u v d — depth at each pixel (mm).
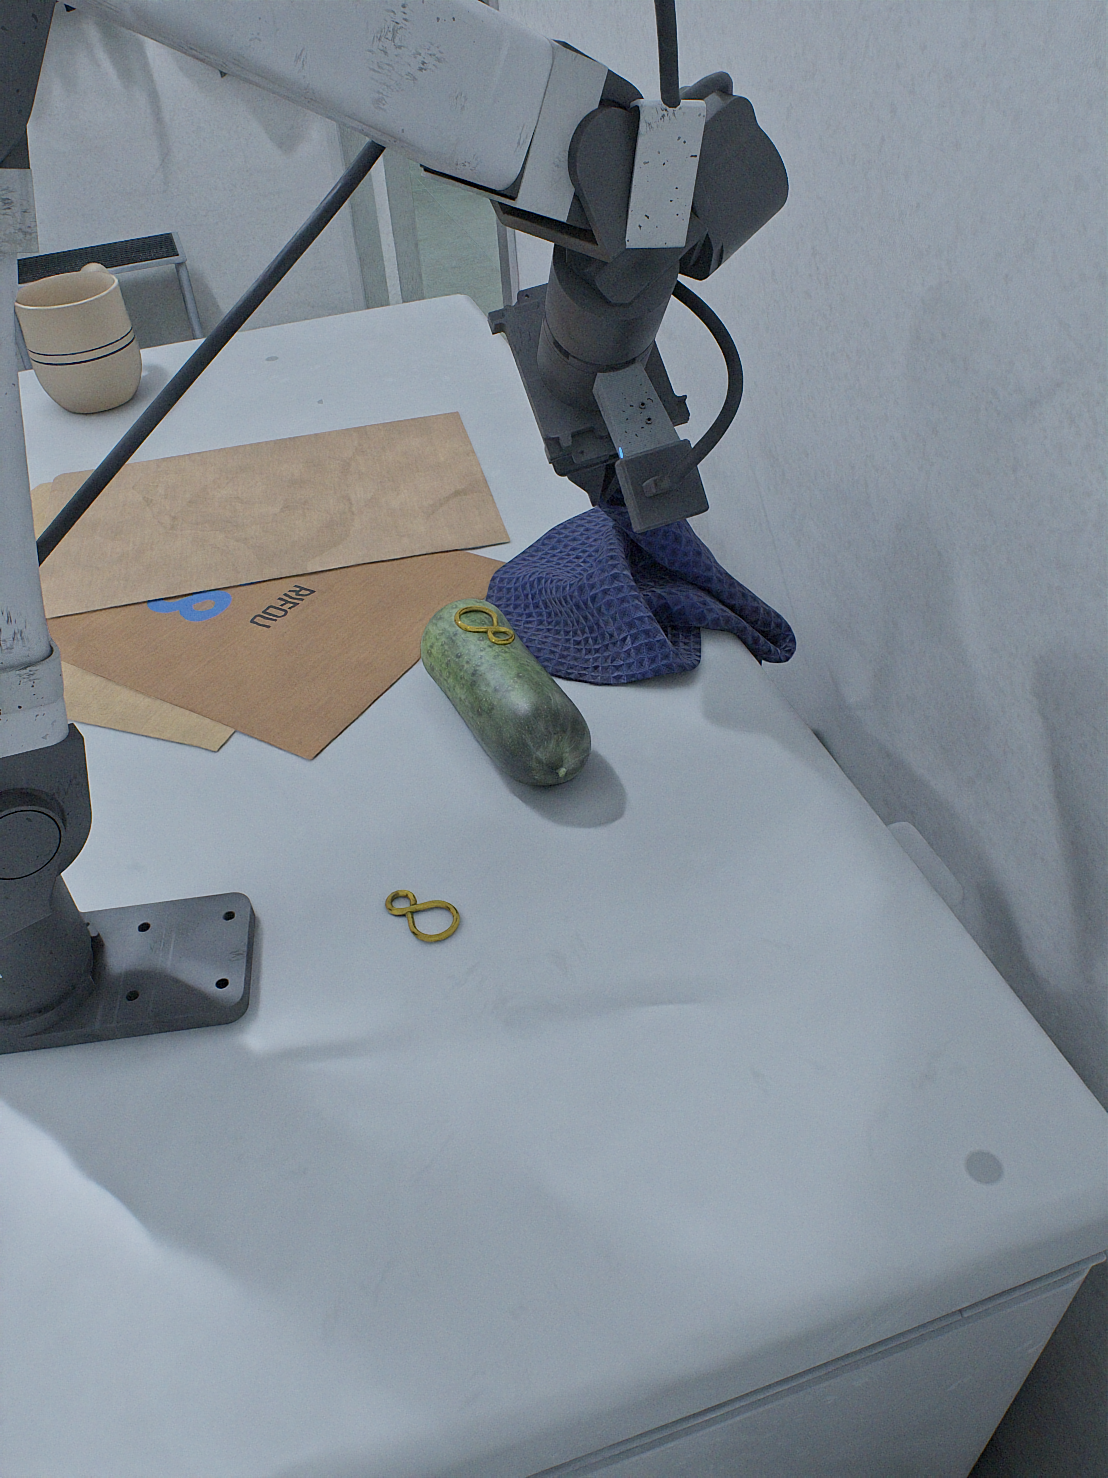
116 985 514
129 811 616
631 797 604
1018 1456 867
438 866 573
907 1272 414
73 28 2459
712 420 956
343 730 657
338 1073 486
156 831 603
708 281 896
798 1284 409
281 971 529
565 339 542
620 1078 477
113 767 644
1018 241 548
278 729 659
